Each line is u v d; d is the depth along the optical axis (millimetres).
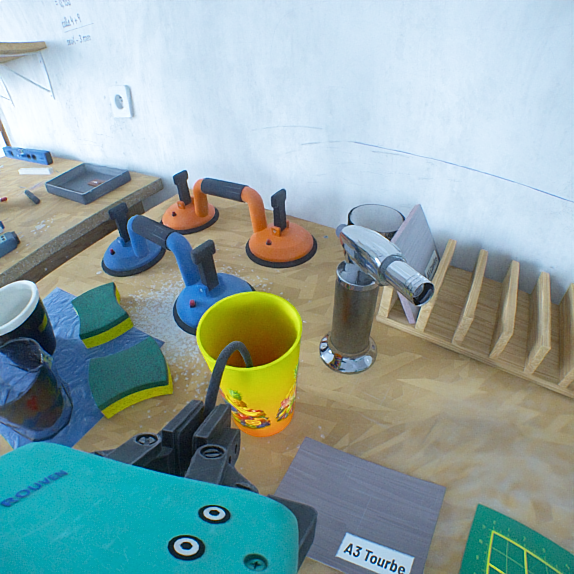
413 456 286
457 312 410
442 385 344
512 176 377
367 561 211
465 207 443
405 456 288
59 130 990
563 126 304
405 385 349
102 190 718
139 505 72
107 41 628
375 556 213
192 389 358
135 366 348
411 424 313
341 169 526
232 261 535
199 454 118
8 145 1336
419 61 362
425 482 257
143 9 527
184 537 63
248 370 227
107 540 56
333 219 592
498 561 203
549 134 319
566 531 216
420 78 376
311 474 274
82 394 348
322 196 577
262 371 231
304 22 408
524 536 213
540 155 339
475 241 461
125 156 843
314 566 218
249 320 305
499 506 235
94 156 941
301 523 92
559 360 330
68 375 368
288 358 240
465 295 434
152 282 504
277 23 428
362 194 531
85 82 760
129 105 706
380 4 340
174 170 761
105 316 408
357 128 470
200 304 423
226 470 117
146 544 58
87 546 54
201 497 82
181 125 664
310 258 530
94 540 56
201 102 599
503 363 343
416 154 443
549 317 327
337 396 345
